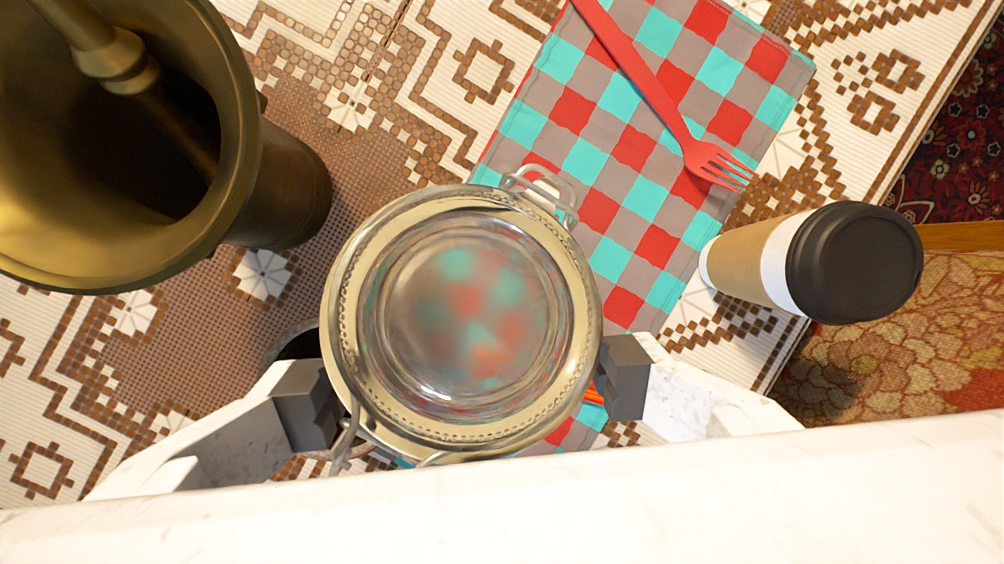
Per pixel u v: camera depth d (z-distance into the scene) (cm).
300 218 24.2
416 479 5.1
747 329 29.4
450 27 26.9
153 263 14.8
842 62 28.2
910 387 26.0
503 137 27.5
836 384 30.3
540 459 5.4
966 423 5.6
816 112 28.5
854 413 28.3
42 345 27.3
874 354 29.0
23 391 27.5
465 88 27.3
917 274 18.6
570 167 27.9
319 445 8.9
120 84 15.2
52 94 16.2
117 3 14.7
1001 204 107.6
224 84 14.7
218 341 27.8
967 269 26.9
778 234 20.4
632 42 27.4
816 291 18.3
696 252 28.7
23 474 27.9
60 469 28.1
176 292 27.4
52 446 27.9
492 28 27.0
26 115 15.8
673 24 27.4
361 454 21.0
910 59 28.1
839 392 29.9
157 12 14.7
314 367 9.2
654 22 27.4
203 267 27.4
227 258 27.5
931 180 106.3
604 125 27.7
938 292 27.4
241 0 26.2
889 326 29.0
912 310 28.2
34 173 16.0
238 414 7.6
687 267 28.7
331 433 9.2
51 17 12.8
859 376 29.2
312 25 26.5
